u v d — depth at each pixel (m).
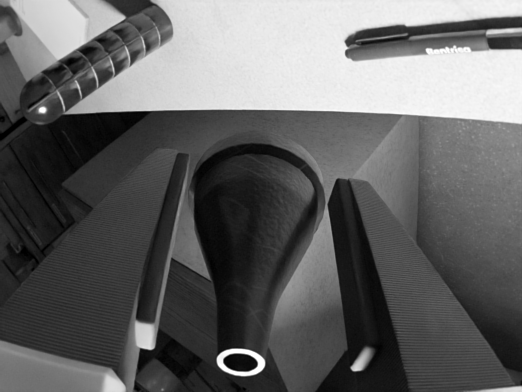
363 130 1.137
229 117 1.317
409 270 0.053
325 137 1.147
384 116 1.165
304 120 1.224
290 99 0.360
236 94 0.400
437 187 1.382
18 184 2.095
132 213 0.052
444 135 1.237
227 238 0.057
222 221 0.059
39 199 2.194
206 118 1.342
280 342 0.984
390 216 0.063
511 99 0.232
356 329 0.050
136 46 0.367
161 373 2.508
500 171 1.174
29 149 2.116
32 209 2.170
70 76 0.328
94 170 1.271
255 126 1.252
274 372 1.011
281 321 0.955
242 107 0.407
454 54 0.241
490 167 1.191
